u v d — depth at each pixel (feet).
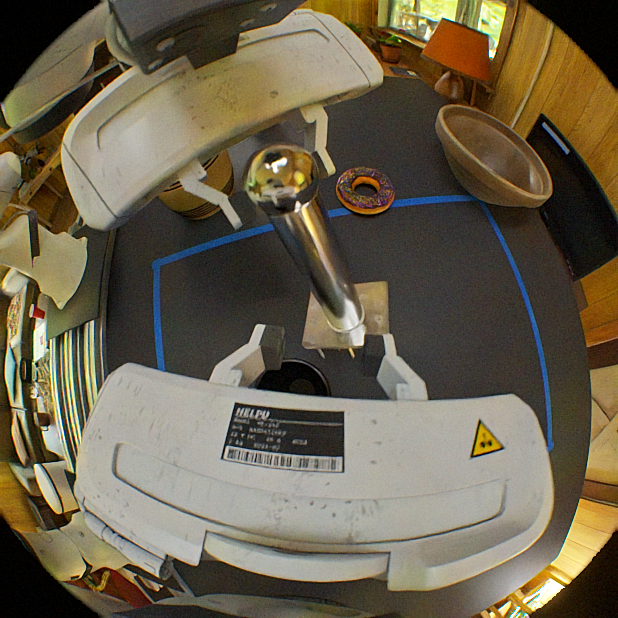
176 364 1.190
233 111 0.295
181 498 0.178
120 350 1.233
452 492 0.184
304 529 0.168
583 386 0.925
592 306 1.791
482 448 0.212
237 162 1.545
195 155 0.314
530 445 0.191
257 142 1.595
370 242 1.295
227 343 1.203
